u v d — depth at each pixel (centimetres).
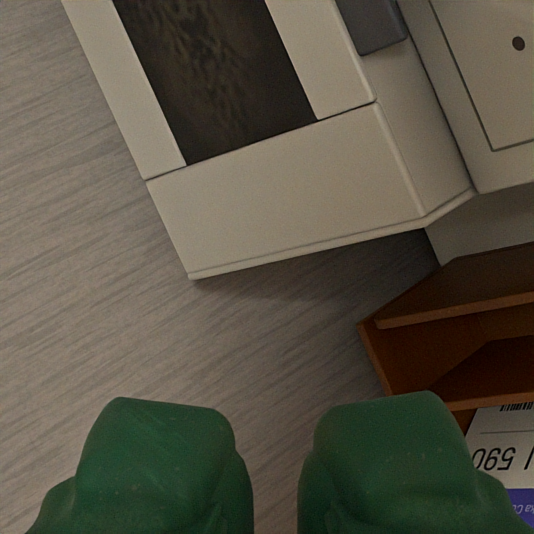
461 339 65.7
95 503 14.8
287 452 65.1
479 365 63.6
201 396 62.6
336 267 68.6
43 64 60.0
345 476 14.9
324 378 67.1
